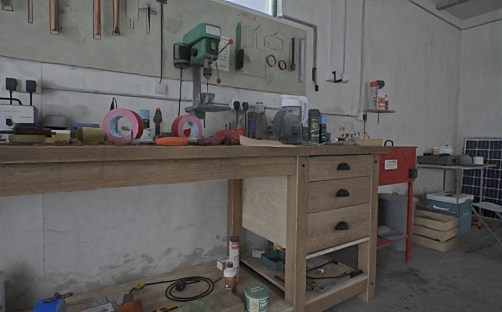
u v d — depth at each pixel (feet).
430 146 10.889
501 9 10.895
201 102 4.731
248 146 3.426
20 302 4.086
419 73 10.195
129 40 4.660
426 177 10.809
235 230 5.732
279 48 6.425
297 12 6.815
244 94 6.067
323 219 4.434
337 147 4.344
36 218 4.149
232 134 3.951
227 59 5.681
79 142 2.600
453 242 8.016
